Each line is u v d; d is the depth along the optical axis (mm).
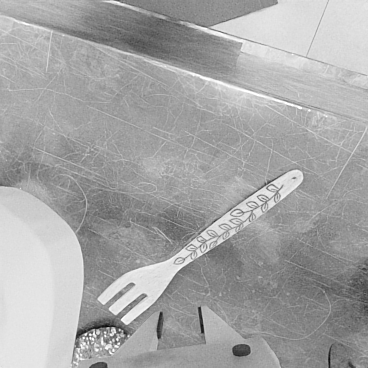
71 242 59
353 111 699
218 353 128
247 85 380
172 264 457
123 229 460
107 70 381
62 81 395
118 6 985
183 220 440
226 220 414
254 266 449
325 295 448
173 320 508
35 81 400
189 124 390
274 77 794
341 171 382
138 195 436
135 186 432
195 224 439
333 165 381
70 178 443
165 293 491
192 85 373
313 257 430
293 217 413
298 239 424
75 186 446
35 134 427
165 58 392
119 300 496
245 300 473
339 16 1090
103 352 516
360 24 1089
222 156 398
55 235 55
